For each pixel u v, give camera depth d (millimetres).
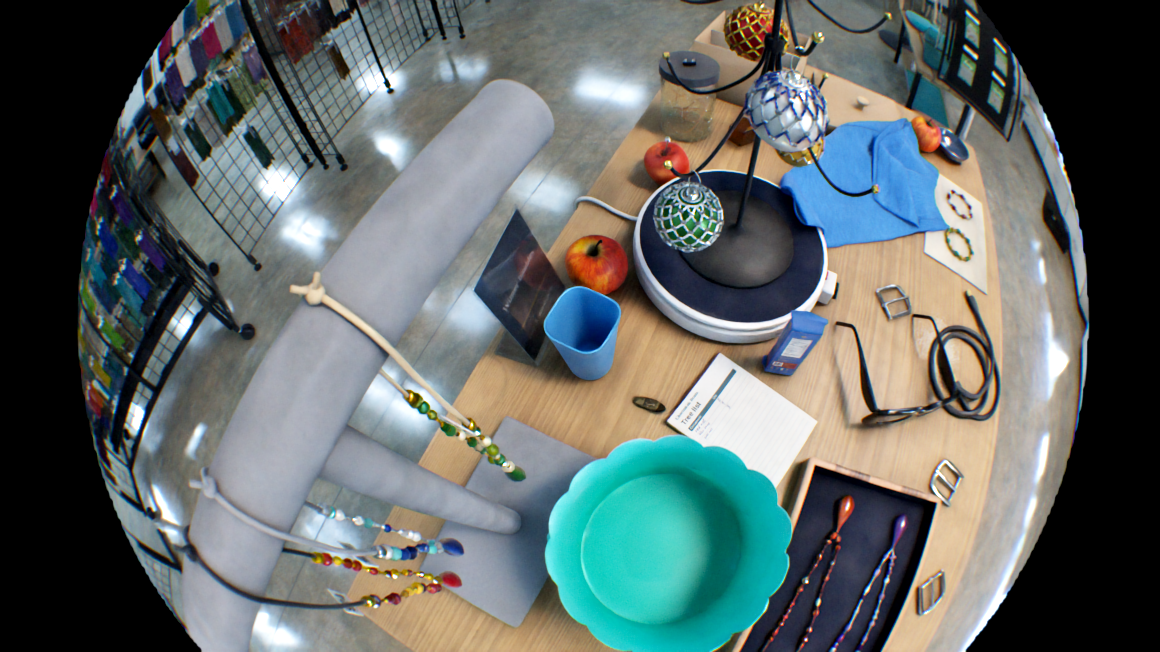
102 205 701
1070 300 1177
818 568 387
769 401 481
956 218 584
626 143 707
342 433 160
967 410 433
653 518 440
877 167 613
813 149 450
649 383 515
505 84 186
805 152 453
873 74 2046
